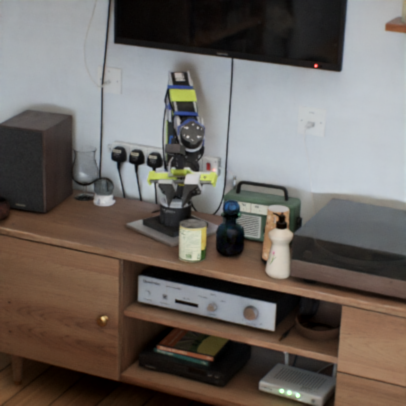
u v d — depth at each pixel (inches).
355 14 128.84
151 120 143.64
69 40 145.20
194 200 144.42
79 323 133.70
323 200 137.08
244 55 131.83
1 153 138.01
